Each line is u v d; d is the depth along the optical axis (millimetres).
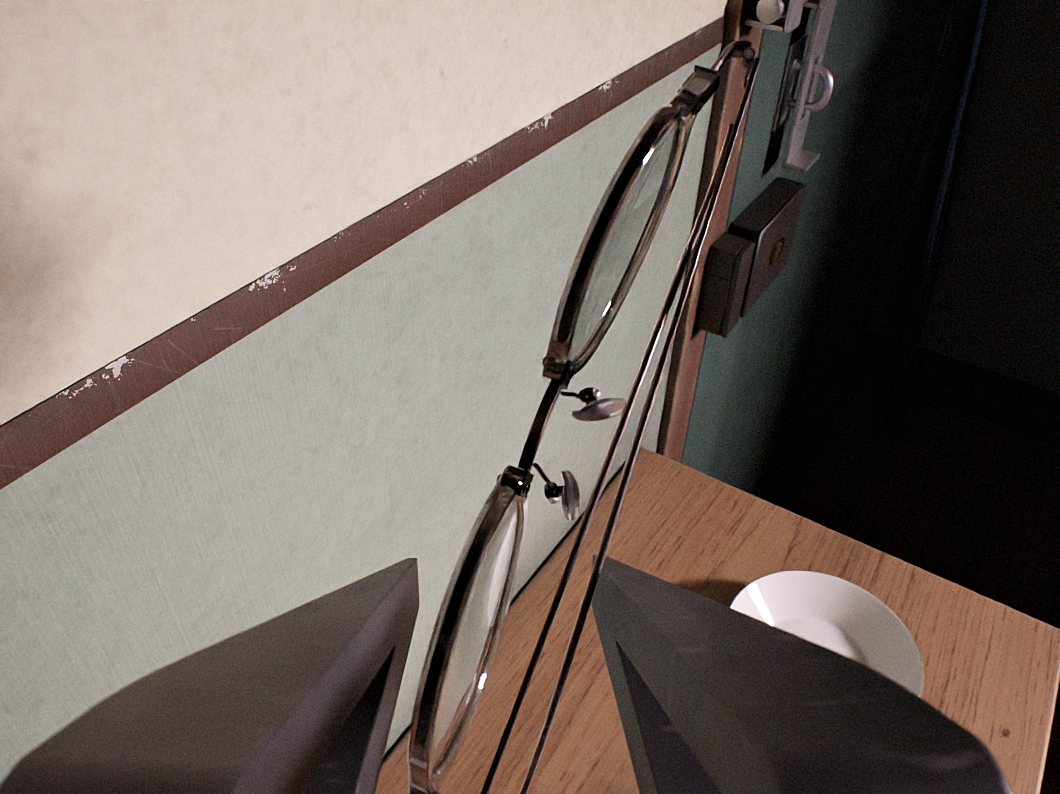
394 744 438
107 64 175
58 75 167
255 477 264
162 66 186
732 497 577
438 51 264
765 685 84
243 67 204
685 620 105
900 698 80
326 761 109
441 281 314
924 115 1250
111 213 189
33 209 173
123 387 208
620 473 594
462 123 289
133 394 212
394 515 349
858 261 1298
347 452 303
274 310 244
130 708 79
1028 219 1474
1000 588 1389
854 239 1178
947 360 1699
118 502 221
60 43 165
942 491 1563
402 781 419
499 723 444
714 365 697
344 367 282
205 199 209
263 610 294
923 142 1362
